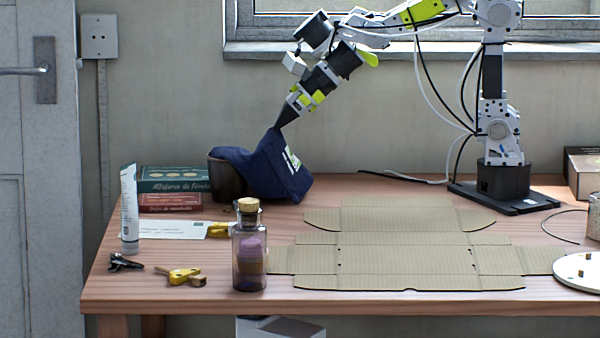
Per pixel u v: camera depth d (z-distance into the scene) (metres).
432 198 3.403
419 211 3.321
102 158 3.595
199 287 2.920
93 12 3.520
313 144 3.588
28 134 3.416
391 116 3.570
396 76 3.548
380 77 3.549
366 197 3.410
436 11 3.292
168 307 2.869
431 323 3.692
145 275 2.978
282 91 3.559
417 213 3.309
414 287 2.909
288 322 3.070
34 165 3.434
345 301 2.862
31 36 3.363
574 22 3.593
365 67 3.544
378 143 3.586
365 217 3.285
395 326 3.695
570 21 3.592
